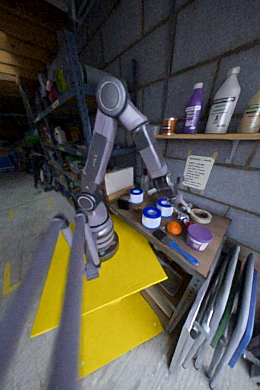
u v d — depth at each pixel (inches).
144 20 24.92
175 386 26.56
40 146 177.58
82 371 28.28
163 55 24.62
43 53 62.95
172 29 22.00
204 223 25.16
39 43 51.57
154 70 26.98
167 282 28.50
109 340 32.39
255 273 21.62
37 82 95.09
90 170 15.21
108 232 20.94
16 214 86.76
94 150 13.84
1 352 2.81
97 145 13.47
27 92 112.91
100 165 14.76
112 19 30.09
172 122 24.09
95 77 26.48
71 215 83.81
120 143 45.49
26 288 4.12
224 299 16.47
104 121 12.07
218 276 28.65
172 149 30.55
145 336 32.85
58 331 3.07
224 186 24.86
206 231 19.37
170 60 23.96
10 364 2.82
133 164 41.87
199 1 18.47
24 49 58.32
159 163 13.35
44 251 5.70
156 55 25.59
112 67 35.46
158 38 24.21
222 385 26.51
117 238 25.53
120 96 10.52
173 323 28.54
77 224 7.62
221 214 27.30
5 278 47.78
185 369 28.42
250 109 15.91
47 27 50.73
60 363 2.56
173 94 25.83
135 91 32.04
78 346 2.90
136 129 11.97
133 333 33.40
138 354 30.53
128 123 11.88
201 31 19.44
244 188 22.53
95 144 13.46
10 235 68.51
